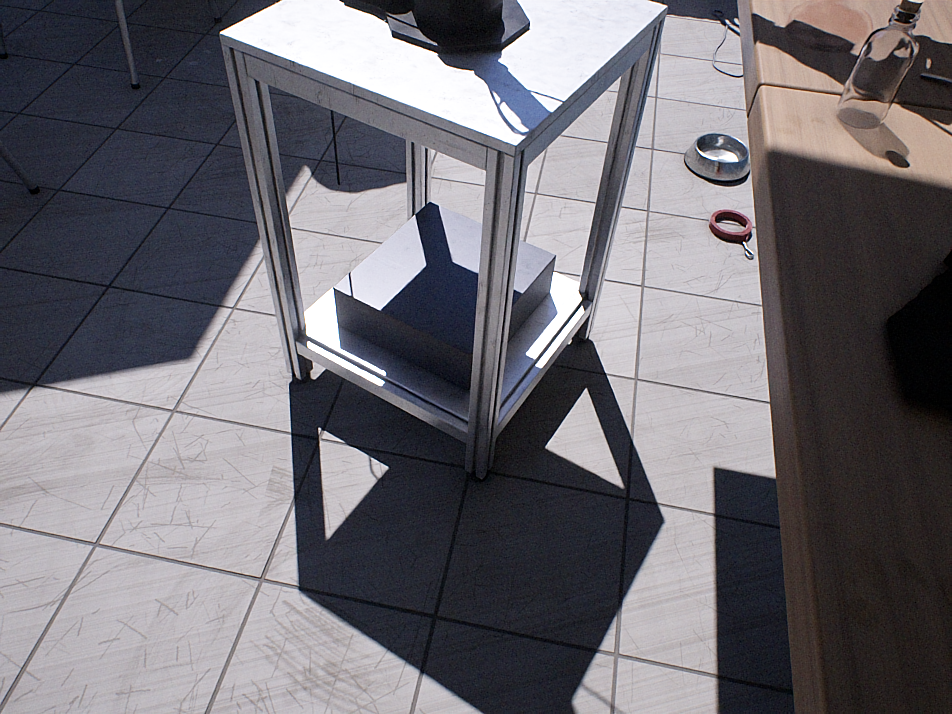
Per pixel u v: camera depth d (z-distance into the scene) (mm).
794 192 581
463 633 1283
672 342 1754
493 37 1086
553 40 1108
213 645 1251
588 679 1242
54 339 1677
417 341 1422
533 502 1457
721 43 2747
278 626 1277
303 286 1823
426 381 1449
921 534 388
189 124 2259
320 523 1407
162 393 1591
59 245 1880
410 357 1468
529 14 1161
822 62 722
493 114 967
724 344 1757
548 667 1252
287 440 1527
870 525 390
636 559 1388
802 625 372
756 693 1239
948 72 720
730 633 1304
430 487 1469
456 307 1440
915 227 558
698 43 2750
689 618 1318
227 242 1916
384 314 1425
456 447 1533
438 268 1511
